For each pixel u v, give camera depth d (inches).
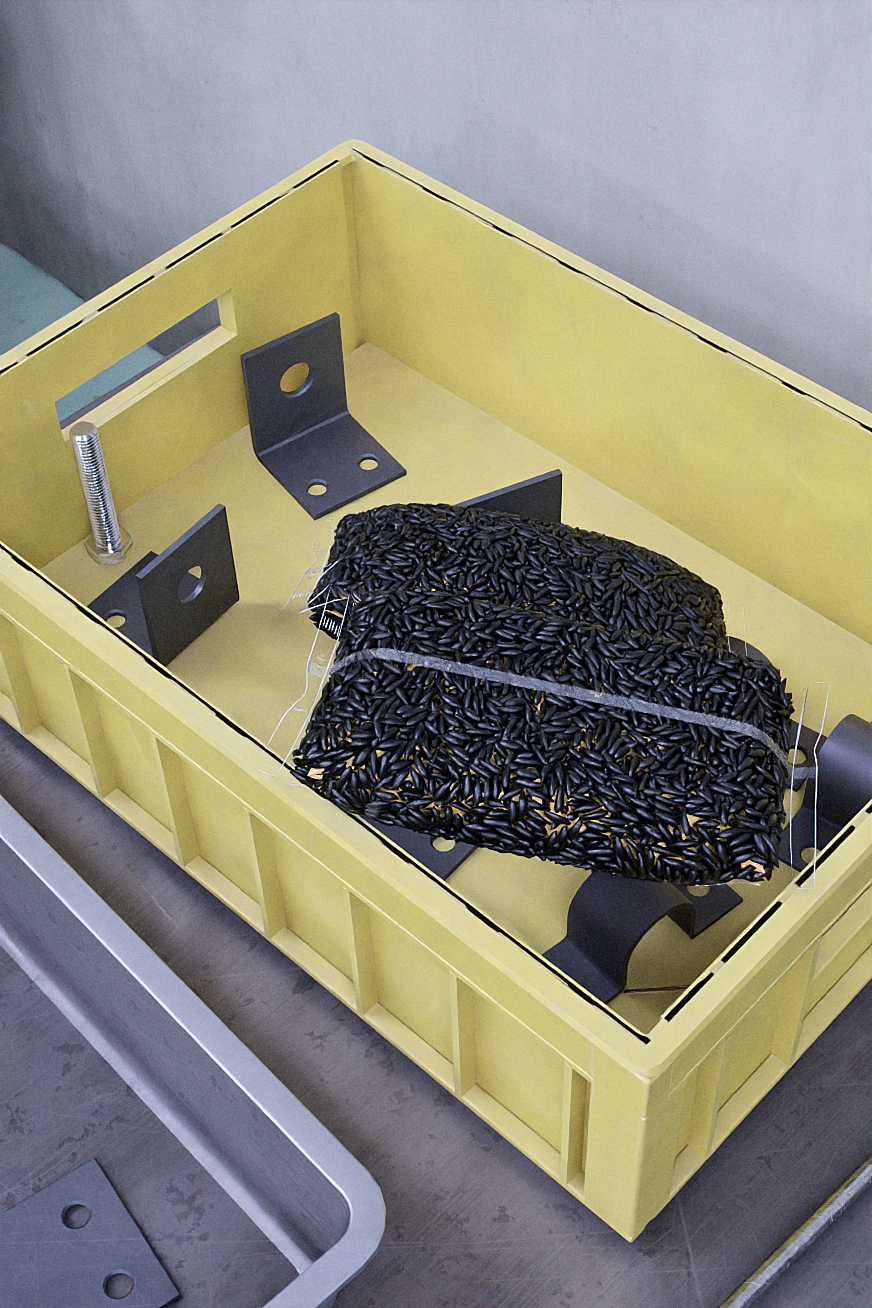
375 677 24.94
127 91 46.74
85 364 31.62
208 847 28.92
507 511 31.28
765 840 23.61
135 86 46.32
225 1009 28.14
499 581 27.61
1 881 28.27
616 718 24.78
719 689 25.36
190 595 31.47
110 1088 27.22
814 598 32.05
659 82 33.23
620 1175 24.16
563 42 34.44
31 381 30.88
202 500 34.43
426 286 34.71
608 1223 25.40
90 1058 27.55
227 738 25.40
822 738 30.37
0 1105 27.10
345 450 34.99
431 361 35.99
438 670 25.27
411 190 33.36
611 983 27.57
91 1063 27.49
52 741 30.92
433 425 35.53
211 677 31.70
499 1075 25.96
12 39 49.54
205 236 32.51
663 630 27.54
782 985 25.45
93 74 47.49
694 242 34.88
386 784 23.93
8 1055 27.62
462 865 29.10
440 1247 25.66
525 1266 25.45
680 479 32.74
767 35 30.85
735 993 22.77
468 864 29.11
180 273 32.19
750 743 24.71
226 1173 26.25
